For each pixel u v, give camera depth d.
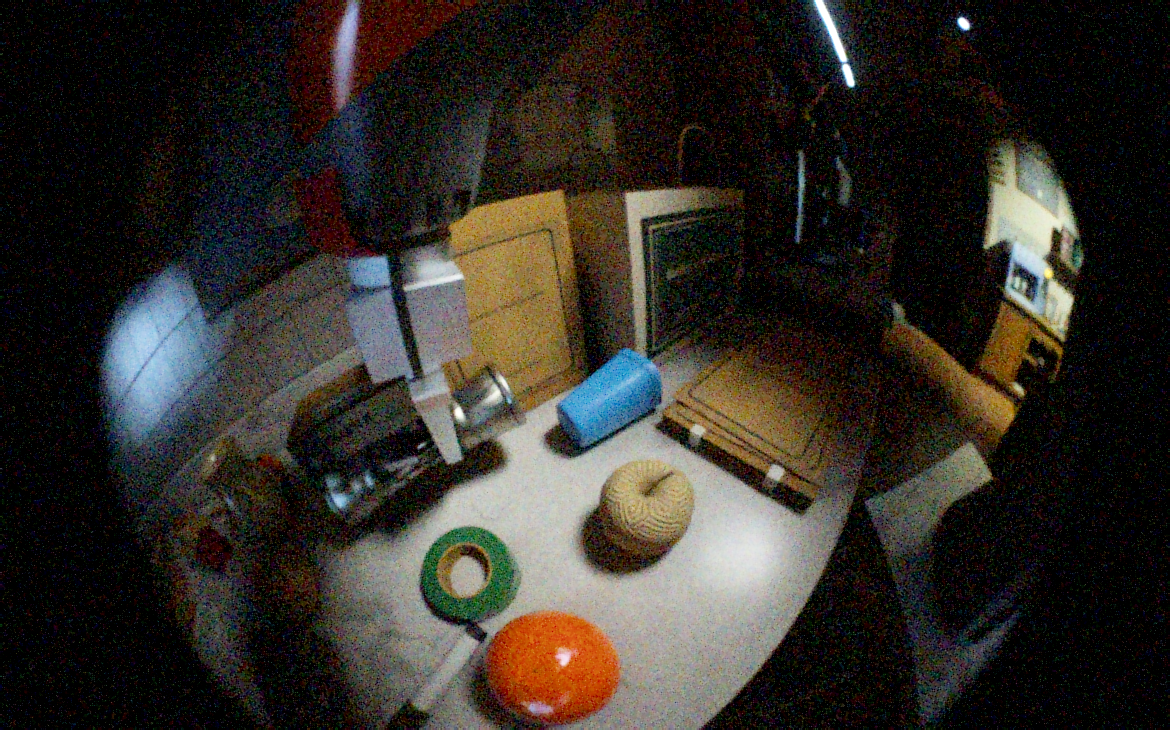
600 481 0.252
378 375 0.129
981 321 0.954
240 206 0.149
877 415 1.178
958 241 1.904
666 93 0.557
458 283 0.134
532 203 0.246
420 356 0.141
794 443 0.221
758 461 0.220
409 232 0.104
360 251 0.101
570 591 0.169
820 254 0.683
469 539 0.190
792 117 0.527
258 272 0.211
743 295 0.764
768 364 0.321
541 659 0.083
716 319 0.449
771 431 0.238
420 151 0.082
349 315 0.105
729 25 0.333
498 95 0.108
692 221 0.318
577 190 0.533
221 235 0.138
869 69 0.861
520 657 0.084
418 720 0.059
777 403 0.266
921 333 1.724
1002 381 0.685
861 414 0.250
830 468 0.210
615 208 0.260
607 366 0.300
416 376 0.145
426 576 0.160
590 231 0.304
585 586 0.172
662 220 0.285
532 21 0.075
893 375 1.394
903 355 1.536
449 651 0.113
